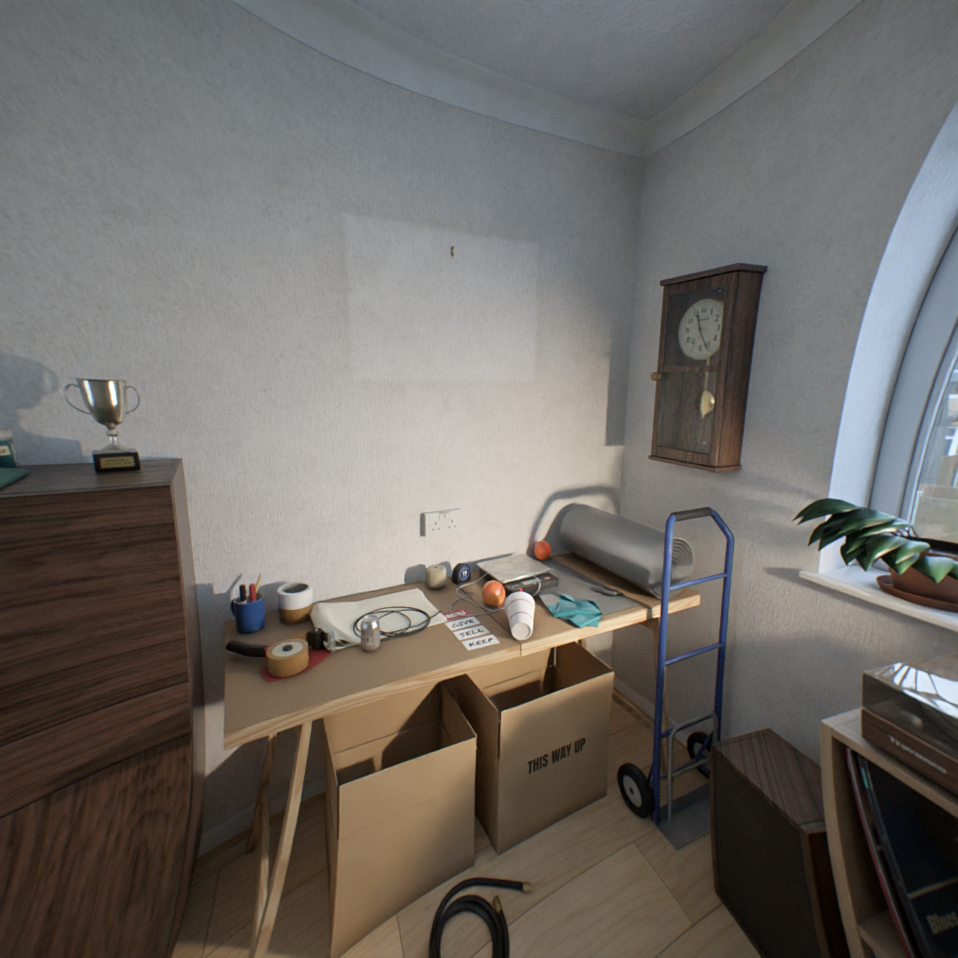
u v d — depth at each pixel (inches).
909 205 54.34
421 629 59.23
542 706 63.23
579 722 67.22
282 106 56.81
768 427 65.04
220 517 60.39
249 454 60.65
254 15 55.30
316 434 63.83
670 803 68.34
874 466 62.49
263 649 52.41
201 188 54.57
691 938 59.05
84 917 48.39
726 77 67.30
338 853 54.61
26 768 44.21
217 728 64.68
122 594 43.91
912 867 46.23
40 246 50.74
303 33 56.86
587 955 56.62
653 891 61.89
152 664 45.92
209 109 54.29
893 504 61.67
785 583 64.91
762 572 67.48
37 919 47.12
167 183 53.45
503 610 64.41
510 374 75.48
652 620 69.31
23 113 50.06
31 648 42.44
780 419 63.61
